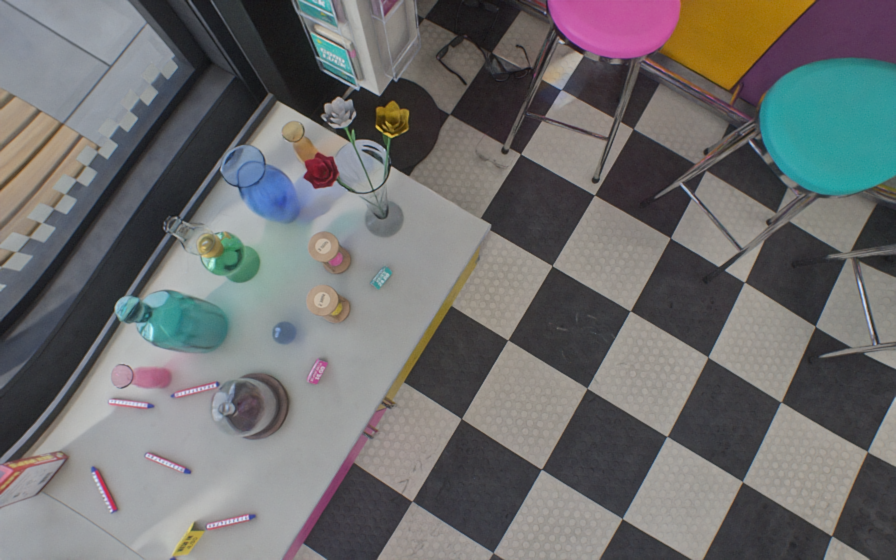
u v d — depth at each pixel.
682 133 1.803
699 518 1.556
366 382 1.163
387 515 1.577
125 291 1.355
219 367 1.175
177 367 1.176
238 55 1.240
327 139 1.278
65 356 1.262
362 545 1.561
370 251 1.221
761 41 1.440
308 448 1.137
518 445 1.611
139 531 1.106
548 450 1.606
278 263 1.220
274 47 1.371
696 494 1.570
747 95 1.644
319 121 1.798
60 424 1.154
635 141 1.799
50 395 1.289
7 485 1.035
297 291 1.206
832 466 1.577
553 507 1.573
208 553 1.096
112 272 1.268
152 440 1.145
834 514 1.551
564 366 1.655
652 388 1.637
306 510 1.112
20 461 1.051
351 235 1.230
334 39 1.217
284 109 1.296
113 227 1.225
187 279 1.216
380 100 1.643
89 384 1.171
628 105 1.826
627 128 1.809
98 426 1.152
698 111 1.819
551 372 1.652
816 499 1.559
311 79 1.624
